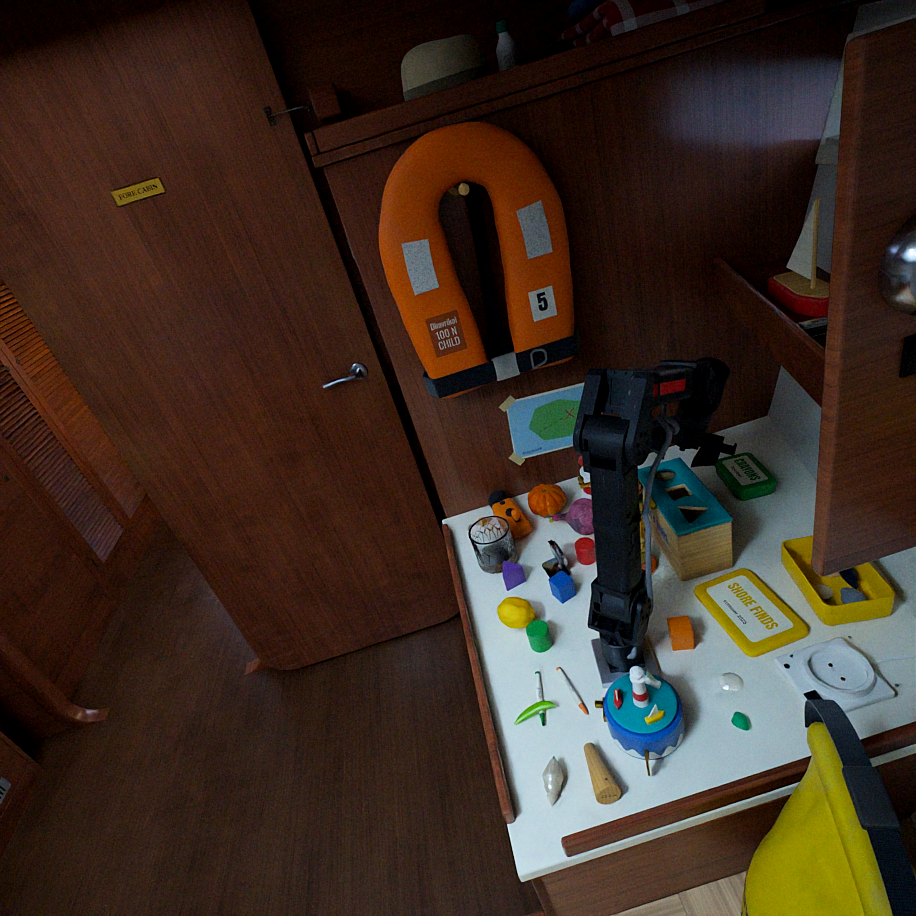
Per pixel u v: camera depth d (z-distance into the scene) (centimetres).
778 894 59.0
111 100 120.3
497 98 95.0
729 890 77.4
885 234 37.4
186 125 124.4
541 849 71.2
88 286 136.2
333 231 146.3
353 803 160.0
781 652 84.6
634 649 84.8
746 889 64.9
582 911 76.8
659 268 113.9
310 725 185.6
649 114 100.4
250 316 145.4
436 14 128.5
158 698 213.3
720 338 123.5
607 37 103.2
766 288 106.4
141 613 260.5
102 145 123.7
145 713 208.7
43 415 260.1
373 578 191.7
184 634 240.2
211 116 124.3
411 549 188.5
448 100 93.6
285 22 124.9
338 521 178.7
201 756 186.6
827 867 55.0
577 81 95.3
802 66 100.7
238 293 142.3
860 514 49.3
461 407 121.3
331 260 142.1
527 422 125.5
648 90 98.6
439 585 197.8
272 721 190.9
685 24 93.9
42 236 129.9
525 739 83.8
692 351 123.9
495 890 133.6
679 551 96.8
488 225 104.8
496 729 86.3
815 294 91.2
